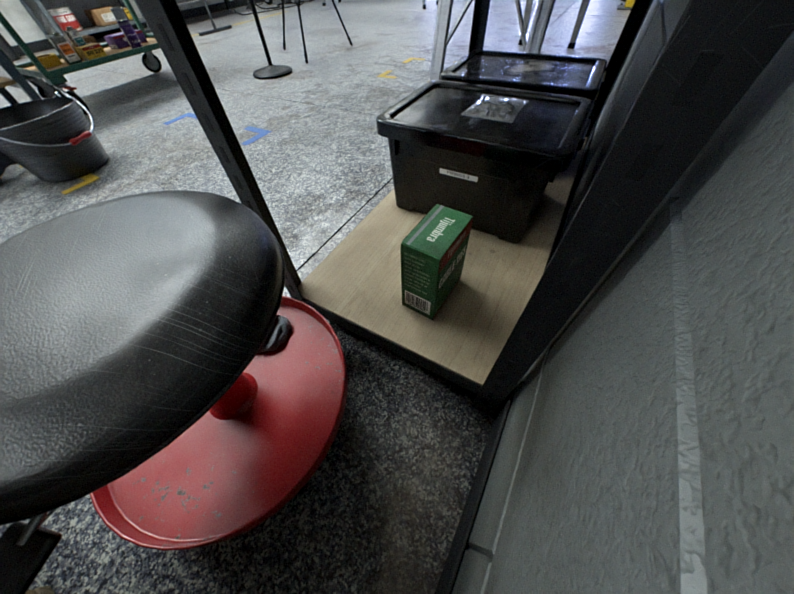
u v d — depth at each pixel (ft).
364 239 2.249
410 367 1.909
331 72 6.379
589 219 0.631
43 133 3.360
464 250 1.678
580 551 0.421
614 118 2.042
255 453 1.352
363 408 1.757
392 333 1.703
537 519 0.610
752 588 0.205
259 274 0.832
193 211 0.952
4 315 0.702
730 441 0.268
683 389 0.361
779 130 0.368
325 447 1.287
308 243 2.751
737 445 0.260
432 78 3.841
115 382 0.600
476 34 3.015
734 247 0.366
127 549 1.386
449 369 1.554
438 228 1.475
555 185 2.583
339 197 3.219
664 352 0.421
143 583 1.306
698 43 0.392
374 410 1.746
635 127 0.487
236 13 13.710
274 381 1.577
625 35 2.501
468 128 1.797
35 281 0.771
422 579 1.273
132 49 5.709
